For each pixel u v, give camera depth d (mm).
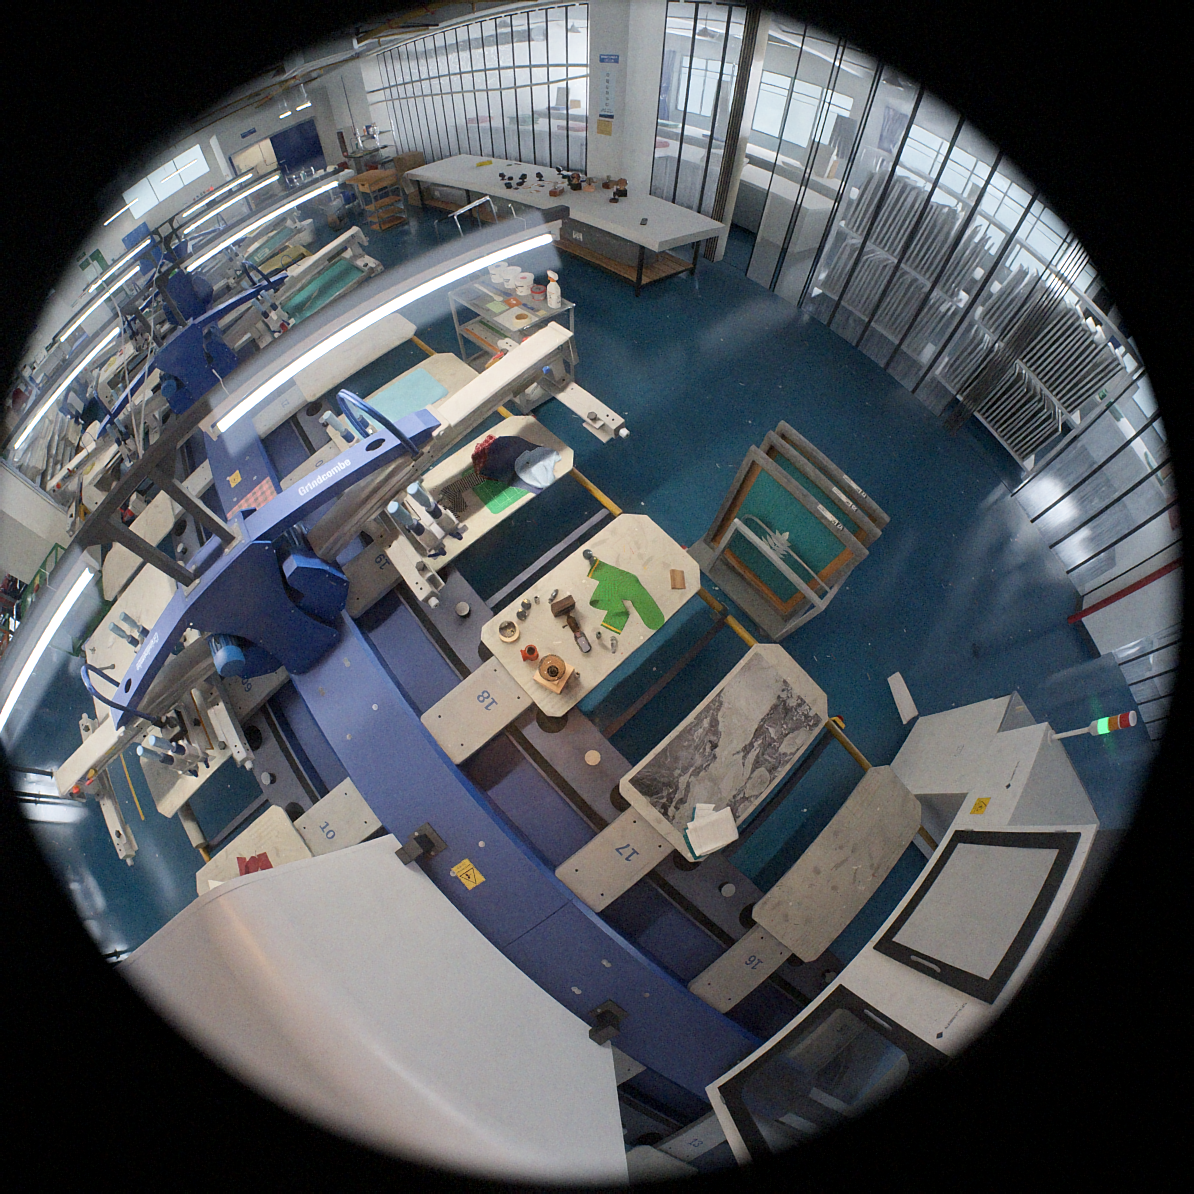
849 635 2600
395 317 2550
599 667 1679
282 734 1617
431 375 2281
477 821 1435
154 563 900
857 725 2374
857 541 1665
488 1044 666
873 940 1097
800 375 3527
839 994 946
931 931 874
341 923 720
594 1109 587
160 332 2839
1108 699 2222
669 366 3483
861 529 1784
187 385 2013
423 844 1306
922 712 2377
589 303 3856
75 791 834
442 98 4176
